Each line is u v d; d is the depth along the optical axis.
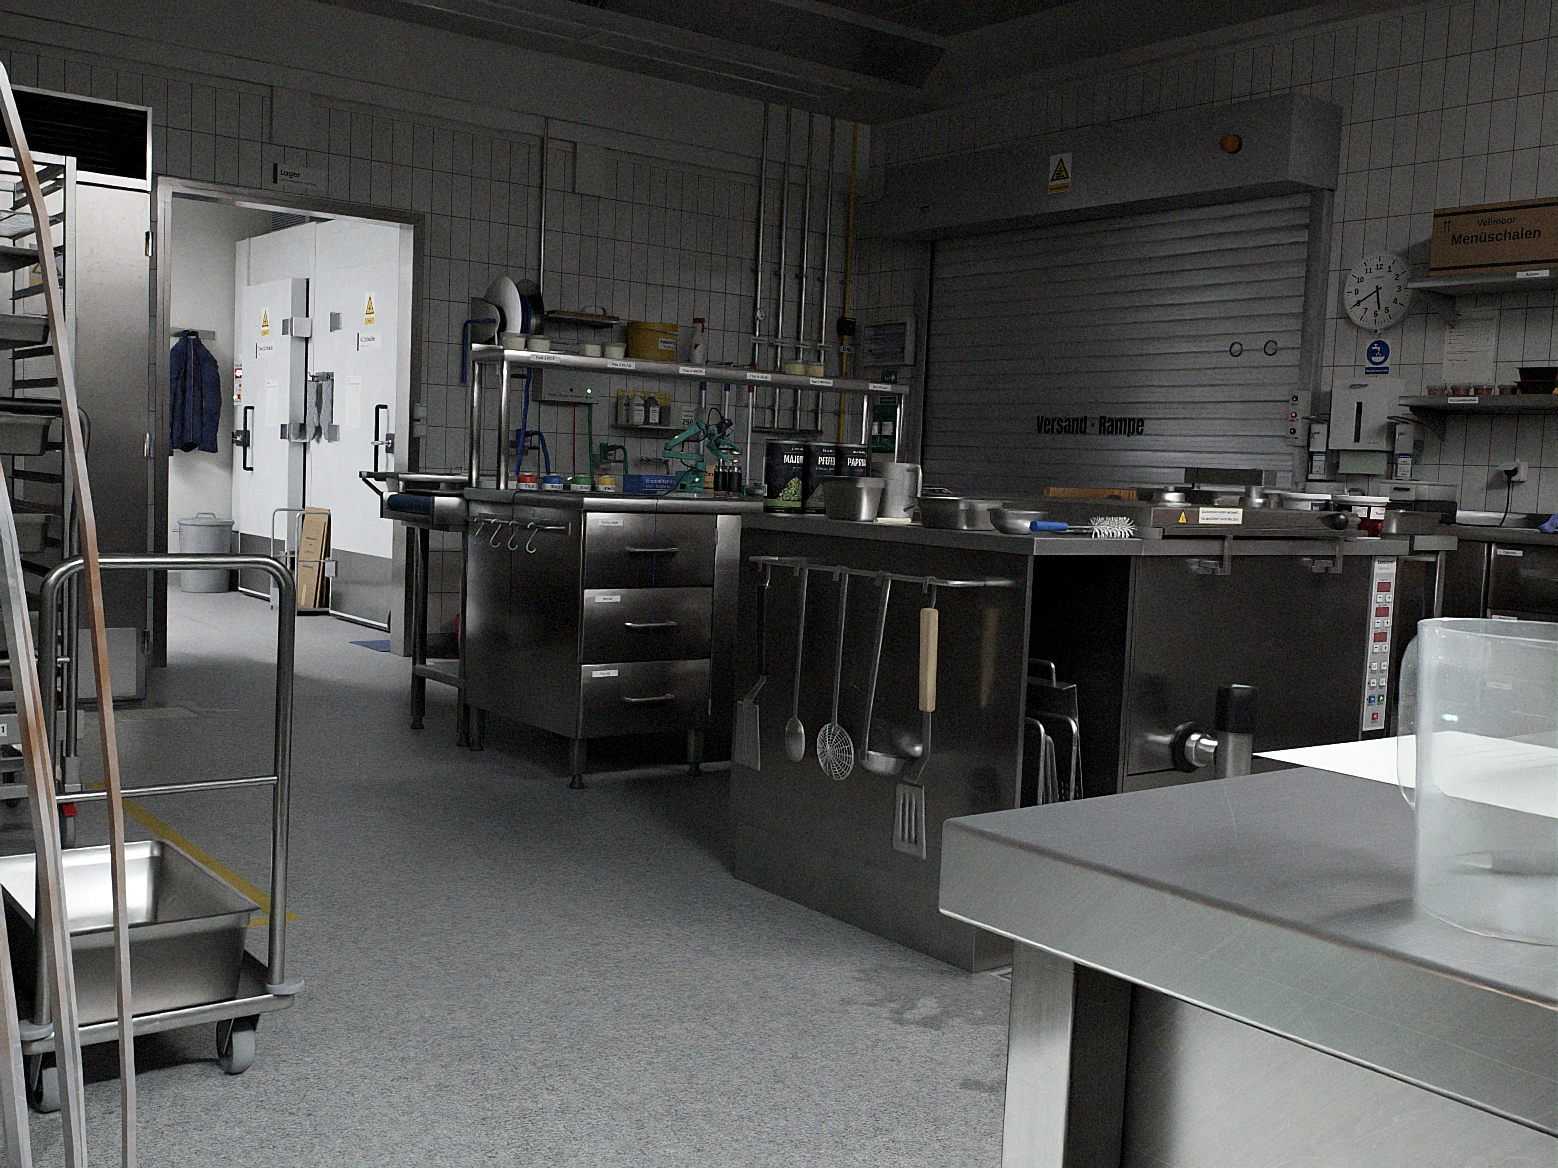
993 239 8.257
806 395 9.058
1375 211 6.561
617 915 3.472
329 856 3.868
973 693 3.144
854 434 9.256
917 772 3.129
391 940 3.227
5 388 5.558
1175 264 7.322
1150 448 7.456
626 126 8.092
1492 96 6.157
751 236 8.716
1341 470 6.633
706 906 3.573
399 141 7.410
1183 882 0.613
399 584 7.676
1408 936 0.552
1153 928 0.614
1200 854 0.661
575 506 4.680
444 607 7.771
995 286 8.254
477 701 5.244
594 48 7.646
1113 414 7.632
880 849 3.377
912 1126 2.420
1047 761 3.157
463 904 3.506
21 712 0.234
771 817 3.685
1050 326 7.949
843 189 9.044
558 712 4.811
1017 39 7.878
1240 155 6.664
